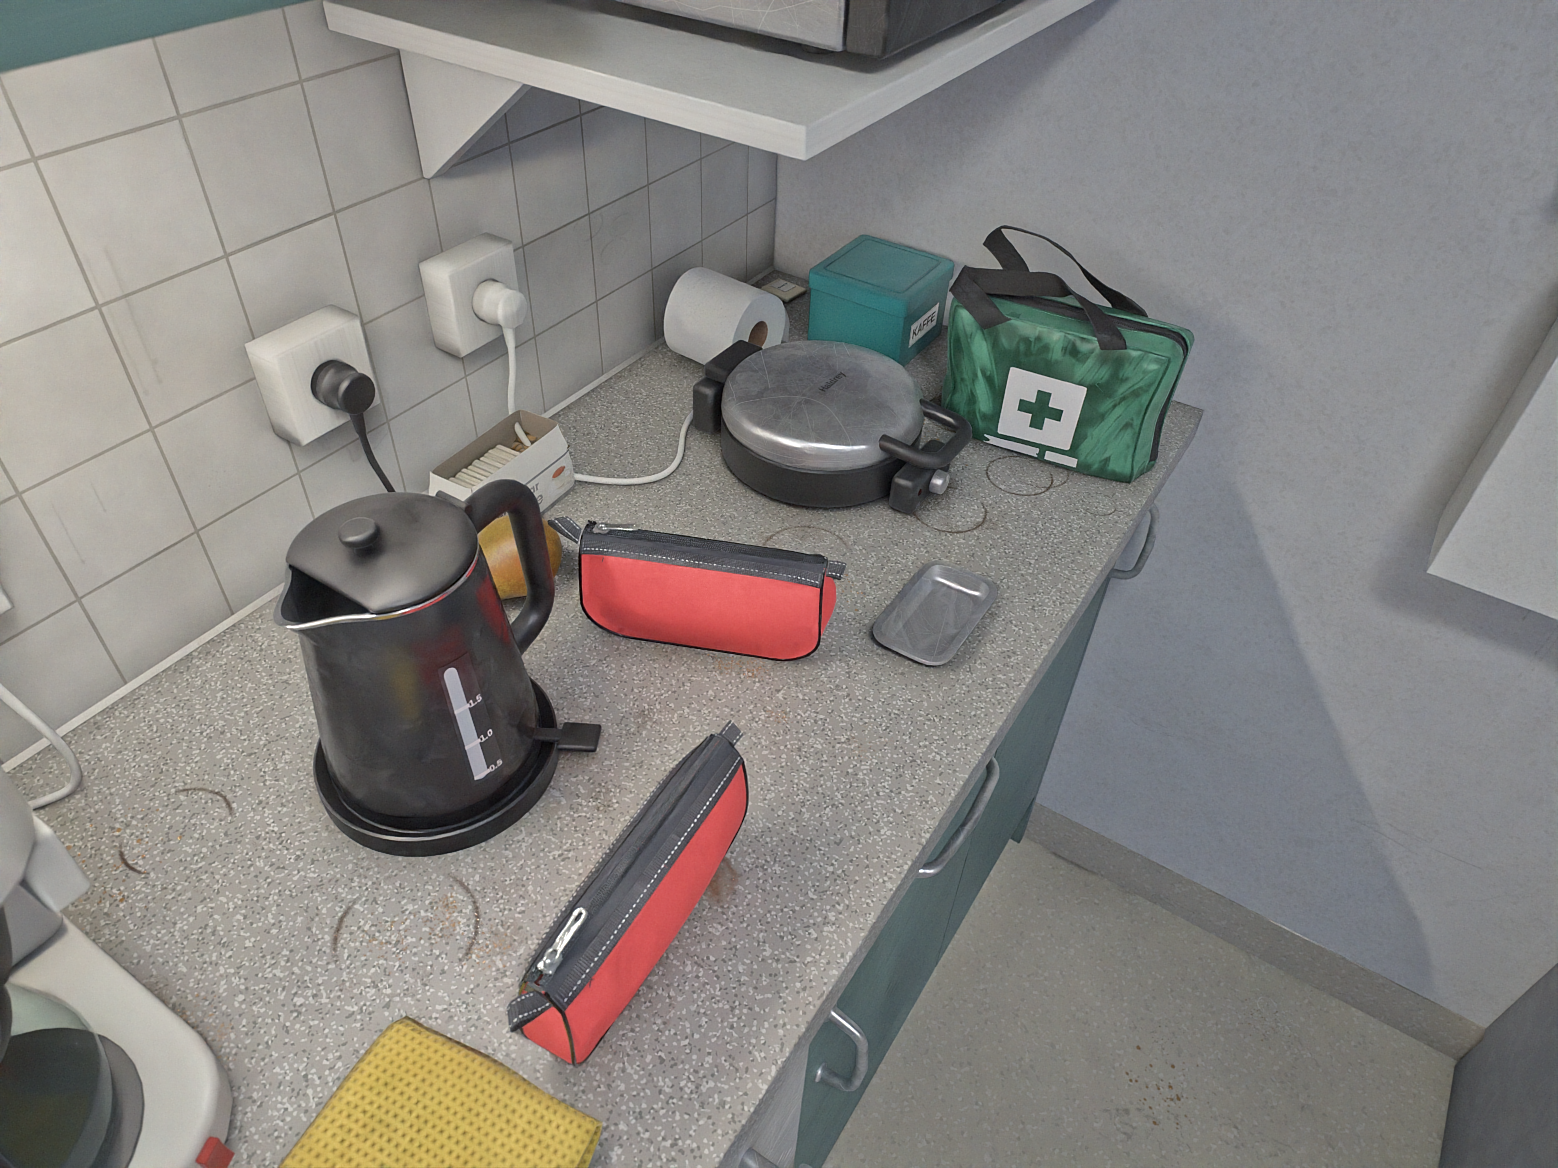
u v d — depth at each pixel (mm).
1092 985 1664
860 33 655
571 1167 593
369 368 891
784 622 856
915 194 1293
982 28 775
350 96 817
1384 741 1359
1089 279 1115
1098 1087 1546
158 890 726
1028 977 1670
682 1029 667
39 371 703
